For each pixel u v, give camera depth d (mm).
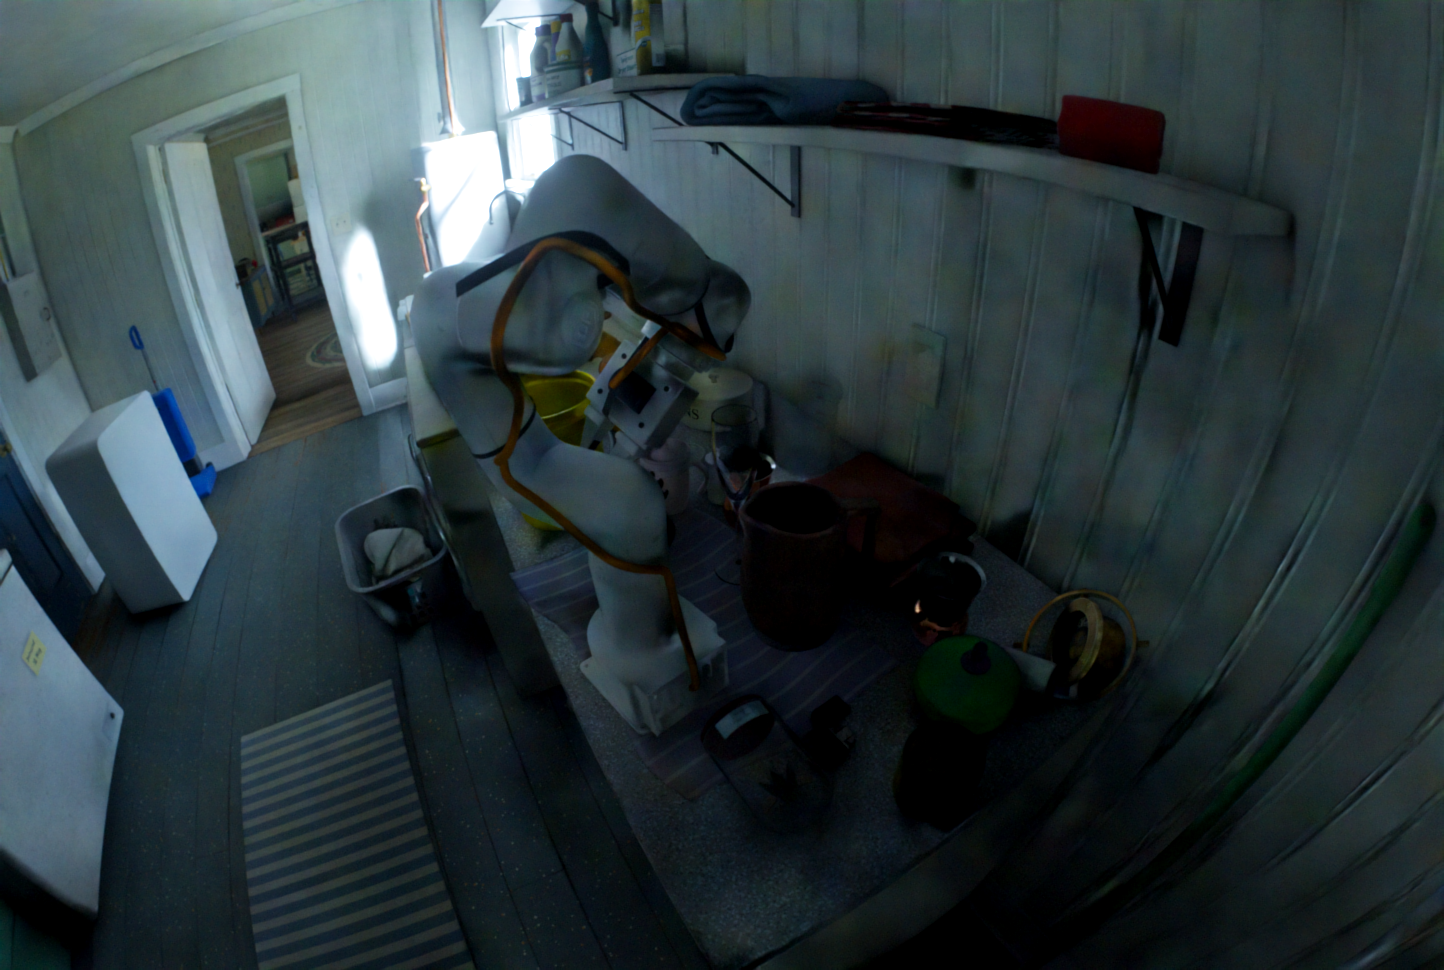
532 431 551
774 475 1019
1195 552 552
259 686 1689
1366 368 329
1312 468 404
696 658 613
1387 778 341
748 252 1182
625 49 1329
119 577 1776
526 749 1573
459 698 1713
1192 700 588
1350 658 358
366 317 3140
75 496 1525
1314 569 420
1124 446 606
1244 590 502
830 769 579
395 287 3152
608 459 539
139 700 1551
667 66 1031
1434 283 245
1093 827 784
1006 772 553
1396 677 338
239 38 1903
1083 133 373
